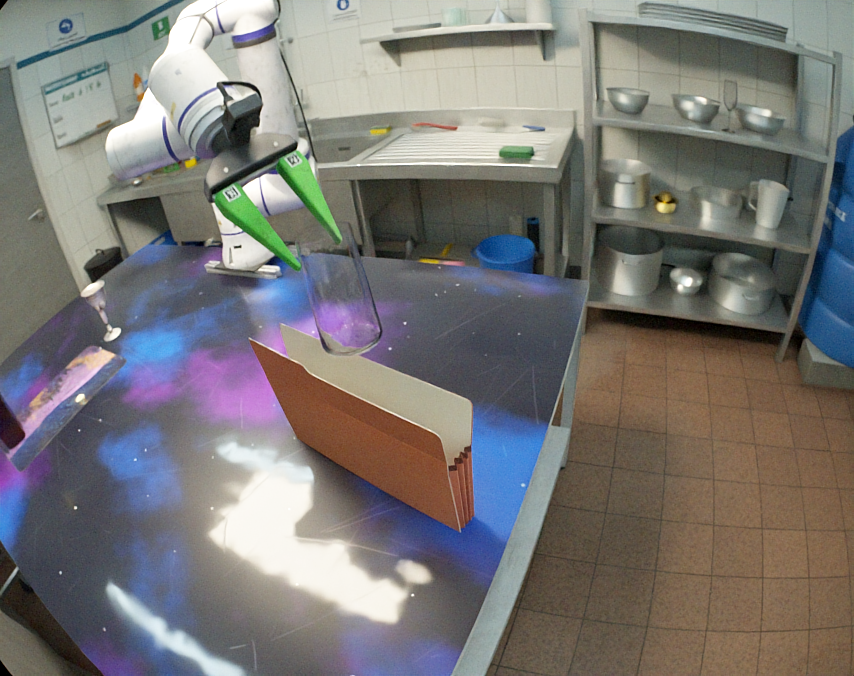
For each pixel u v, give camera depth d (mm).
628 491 1516
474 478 773
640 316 2305
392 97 2334
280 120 1187
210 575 646
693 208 1855
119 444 903
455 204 2613
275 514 746
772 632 949
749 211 1832
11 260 2114
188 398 1013
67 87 2172
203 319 1292
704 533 1313
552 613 1208
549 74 1992
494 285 1247
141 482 812
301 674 513
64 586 594
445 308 1186
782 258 2037
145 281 1586
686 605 1126
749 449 1539
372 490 774
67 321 1441
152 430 934
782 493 1342
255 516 743
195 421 948
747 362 1920
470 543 674
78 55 2167
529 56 1968
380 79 2288
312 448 863
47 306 2450
